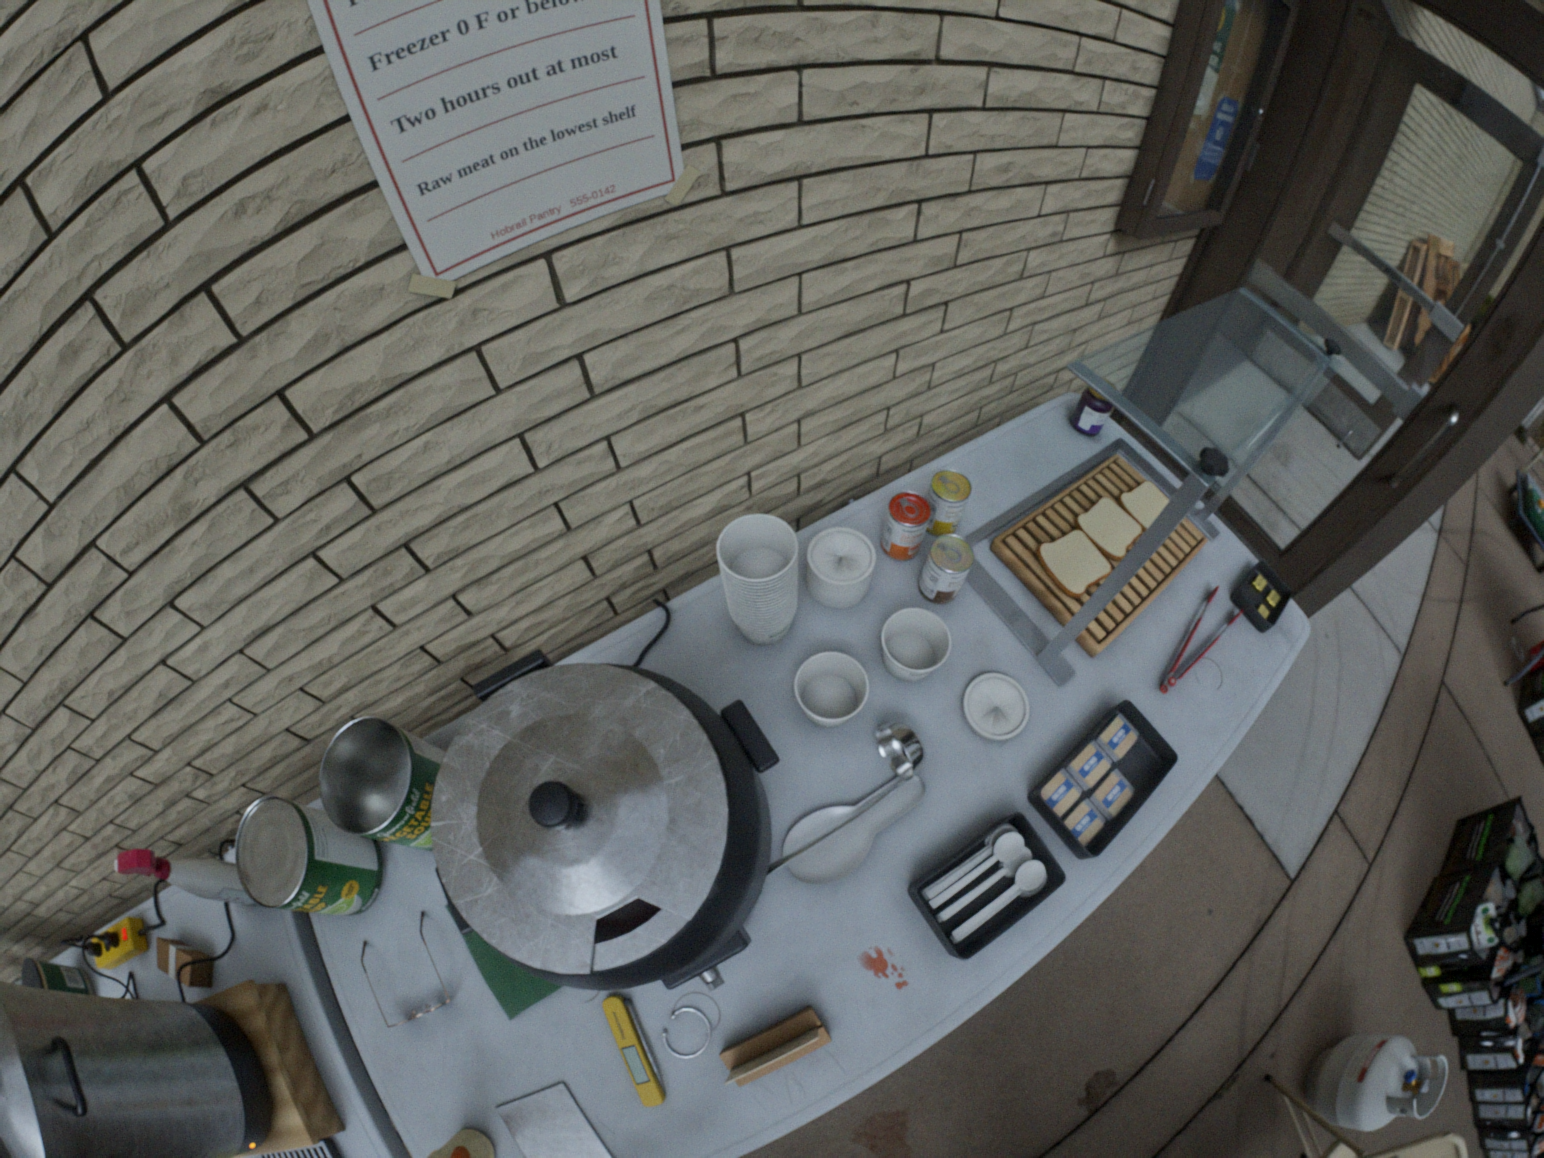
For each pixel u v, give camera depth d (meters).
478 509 0.672
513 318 0.514
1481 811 0.993
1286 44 0.557
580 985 0.400
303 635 0.616
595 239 0.498
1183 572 0.907
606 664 0.548
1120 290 1.152
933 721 0.789
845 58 0.453
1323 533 1.241
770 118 0.480
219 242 0.270
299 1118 0.374
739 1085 0.519
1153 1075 0.952
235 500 0.436
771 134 0.497
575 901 0.401
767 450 0.922
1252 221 1.009
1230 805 1.328
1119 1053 1.006
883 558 0.934
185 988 0.492
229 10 0.138
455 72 0.295
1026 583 0.892
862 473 1.147
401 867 0.672
